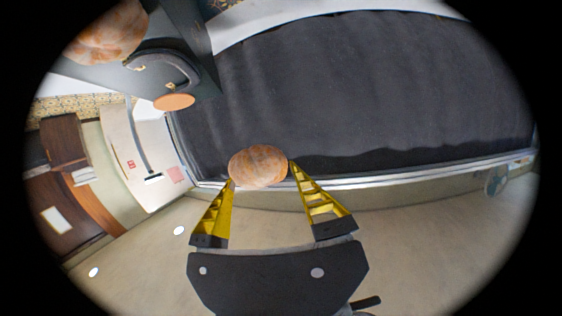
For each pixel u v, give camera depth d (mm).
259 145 121
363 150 287
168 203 1604
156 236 779
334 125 283
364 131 266
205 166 524
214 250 57
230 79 303
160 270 358
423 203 633
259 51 231
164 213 1322
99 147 637
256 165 109
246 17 109
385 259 364
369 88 215
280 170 121
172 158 1536
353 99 236
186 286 287
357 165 307
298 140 342
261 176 109
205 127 432
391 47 117
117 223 664
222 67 293
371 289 212
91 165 480
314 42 175
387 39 105
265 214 1166
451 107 125
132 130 252
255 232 904
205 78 149
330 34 152
